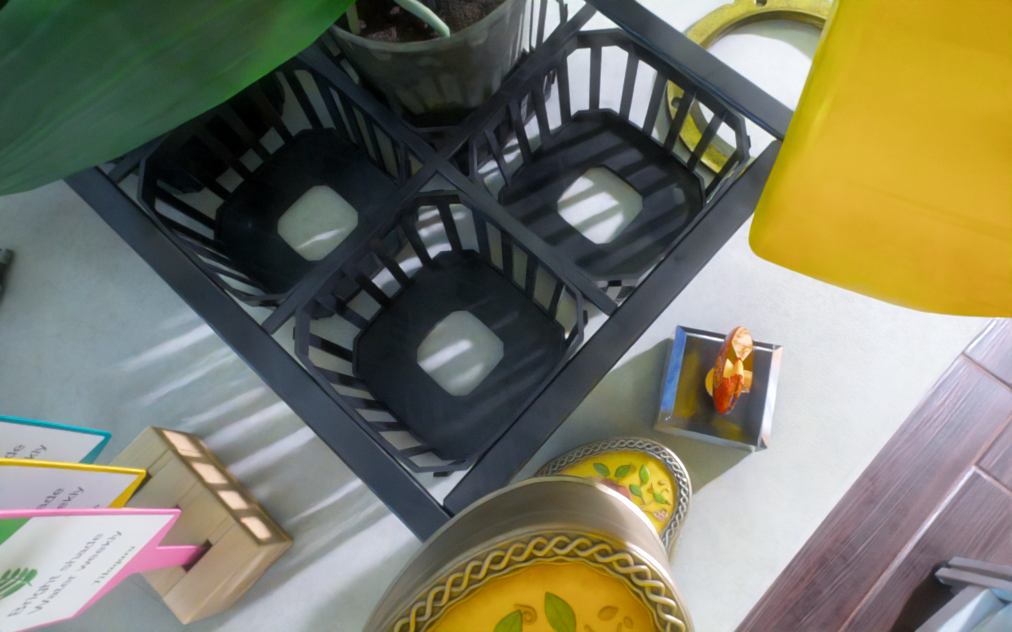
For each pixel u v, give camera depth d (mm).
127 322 383
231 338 308
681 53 329
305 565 343
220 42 220
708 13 408
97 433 270
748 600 326
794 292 361
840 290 360
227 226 390
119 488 265
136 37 221
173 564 295
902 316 354
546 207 379
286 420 363
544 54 335
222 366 373
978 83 81
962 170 84
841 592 997
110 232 398
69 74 213
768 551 330
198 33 225
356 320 354
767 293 362
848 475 337
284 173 396
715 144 381
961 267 96
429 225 386
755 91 321
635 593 122
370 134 357
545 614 122
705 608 325
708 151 382
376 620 136
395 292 370
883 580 999
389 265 345
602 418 351
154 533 262
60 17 218
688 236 305
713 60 327
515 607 122
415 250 356
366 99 335
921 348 349
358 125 366
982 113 81
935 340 350
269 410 365
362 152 391
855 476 339
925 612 984
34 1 220
